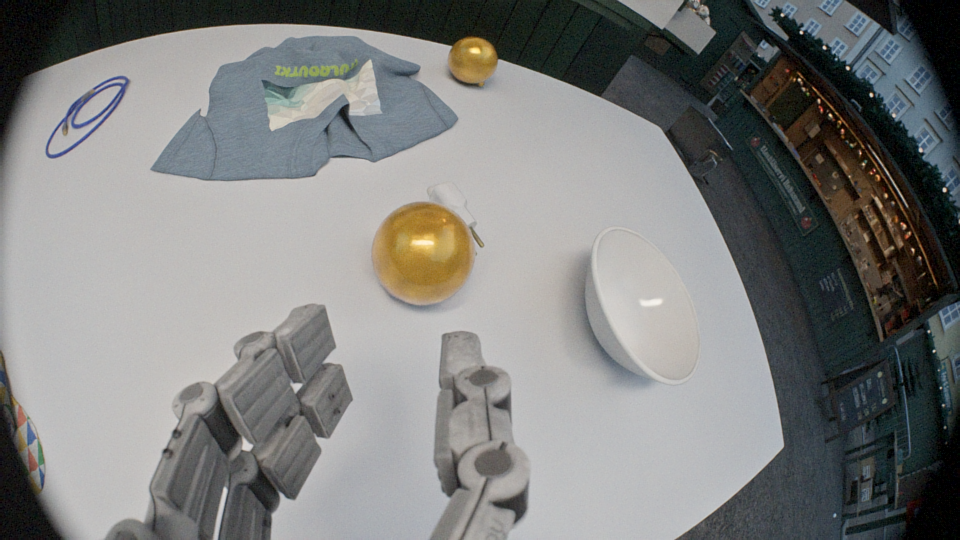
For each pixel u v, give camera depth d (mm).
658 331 296
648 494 224
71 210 132
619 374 275
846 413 1538
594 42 747
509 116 412
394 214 201
